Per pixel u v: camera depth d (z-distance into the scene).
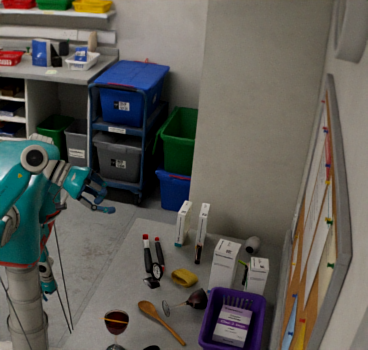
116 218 3.798
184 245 1.999
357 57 0.821
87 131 4.179
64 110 4.414
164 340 1.600
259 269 1.663
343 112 0.991
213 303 1.689
